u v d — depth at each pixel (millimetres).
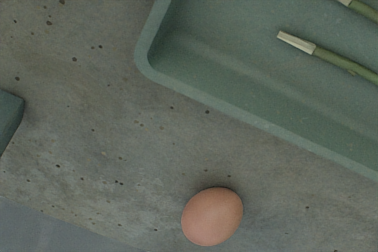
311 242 428
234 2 251
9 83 291
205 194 350
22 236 468
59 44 271
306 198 381
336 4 252
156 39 241
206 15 257
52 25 261
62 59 279
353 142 309
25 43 269
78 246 502
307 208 391
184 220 350
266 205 388
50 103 306
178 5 245
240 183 368
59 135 328
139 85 297
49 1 249
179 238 424
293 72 286
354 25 262
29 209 493
